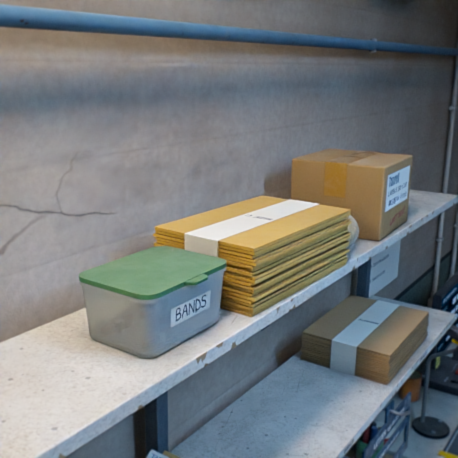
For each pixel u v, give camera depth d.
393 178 1.235
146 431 1.089
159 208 1.068
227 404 1.368
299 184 1.282
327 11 1.473
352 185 1.220
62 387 0.660
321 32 1.464
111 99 0.934
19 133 0.808
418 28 2.023
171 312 0.729
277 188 1.404
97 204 0.944
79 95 0.881
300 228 0.925
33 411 0.615
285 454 1.104
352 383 1.353
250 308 0.846
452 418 2.160
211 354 0.758
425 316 1.541
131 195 1.004
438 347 2.253
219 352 0.773
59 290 0.907
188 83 1.081
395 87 1.931
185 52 1.061
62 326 0.813
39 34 0.809
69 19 0.775
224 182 1.222
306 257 0.942
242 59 1.208
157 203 1.061
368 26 1.686
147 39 0.979
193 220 0.966
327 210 1.042
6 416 0.605
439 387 2.334
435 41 2.192
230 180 1.239
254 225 0.938
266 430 1.176
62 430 0.583
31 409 0.618
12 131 0.798
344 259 1.062
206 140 1.151
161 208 1.072
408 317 1.530
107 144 0.942
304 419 1.214
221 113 1.177
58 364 0.711
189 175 1.124
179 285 0.727
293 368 1.418
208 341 0.773
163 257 0.824
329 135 1.588
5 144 0.793
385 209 1.218
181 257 0.825
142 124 1.000
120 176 0.976
